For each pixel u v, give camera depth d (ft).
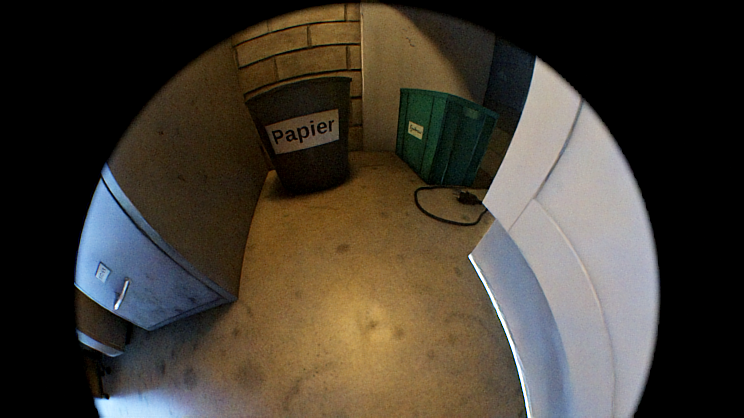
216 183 0.715
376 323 0.896
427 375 0.777
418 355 0.822
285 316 0.912
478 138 0.949
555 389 0.442
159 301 0.604
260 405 0.695
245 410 0.672
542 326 0.571
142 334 0.772
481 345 0.827
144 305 0.535
